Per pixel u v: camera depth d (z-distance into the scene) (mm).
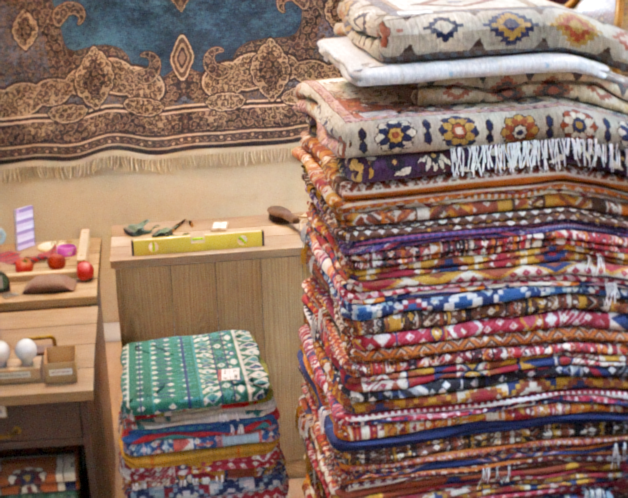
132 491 2857
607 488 2851
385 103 2615
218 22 5031
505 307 2621
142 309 3703
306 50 5136
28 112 4974
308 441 3107
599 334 2679
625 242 2635
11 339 3108
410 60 2498
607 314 2671
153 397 2742
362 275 2543
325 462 2848
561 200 2586
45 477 2862
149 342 3158
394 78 2435
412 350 2593
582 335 2666
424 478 2713
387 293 2553
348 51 2667
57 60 4952
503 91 2585
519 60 2488
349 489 2683
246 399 2749
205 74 5073
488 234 2570
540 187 2567
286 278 3767
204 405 2731
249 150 5219
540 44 2517
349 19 2683
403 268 2567
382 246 2528
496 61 2484
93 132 5041
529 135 2504
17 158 5016
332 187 2566
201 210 5287
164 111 5107
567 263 2622
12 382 2791
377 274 2557
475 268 2582
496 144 2487
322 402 2849
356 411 2619
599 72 2529
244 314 3772
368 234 2507
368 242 2522
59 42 4932
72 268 3702
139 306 3698
